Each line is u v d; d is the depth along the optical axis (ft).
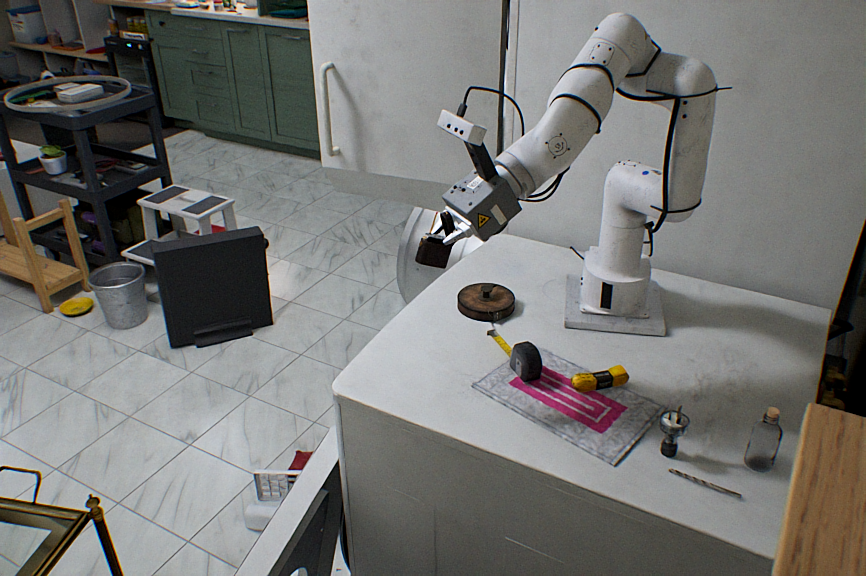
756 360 4.209
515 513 3.697
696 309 4.691
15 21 19.646
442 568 4.227
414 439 3.836
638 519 3.299
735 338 4.404
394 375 4.121
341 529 4.979
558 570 3.721
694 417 3.785
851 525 1.178
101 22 19.284
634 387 4.005
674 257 5.174
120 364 9.612
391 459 4.011
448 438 3.701
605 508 3.371
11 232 11.723
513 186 3.565
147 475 7.858
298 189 14.706
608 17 3.661
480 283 4.863
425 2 5.024
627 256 4.392
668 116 4.757
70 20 20.002
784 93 4.355
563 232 5.536
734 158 4.666
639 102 4.810
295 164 15.929
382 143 5.606
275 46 15.043
